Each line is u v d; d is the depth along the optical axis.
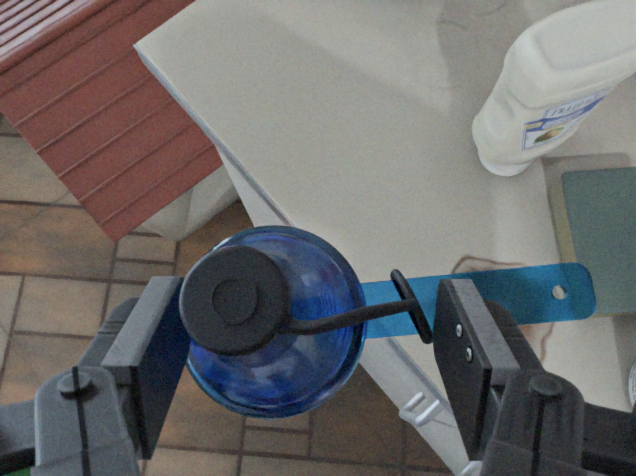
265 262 0.103
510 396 0.090
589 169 0.419
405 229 0.410
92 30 0.921
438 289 0.134
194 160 1.000
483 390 0.100
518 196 0.415
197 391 1.254
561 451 0.079
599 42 0.282
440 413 0.637
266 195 0.420
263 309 0.101
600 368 0.382
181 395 1.252
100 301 1.312
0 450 0.084
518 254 0.404
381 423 1.229
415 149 0.426
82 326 1.297
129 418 0.098
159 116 0.971
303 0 0.463
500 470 0.069
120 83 0.945
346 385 1.251
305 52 0.450
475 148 0.426
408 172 0.422
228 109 0.438
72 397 0.088
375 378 1.106
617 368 0.382
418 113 0.434
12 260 1.342
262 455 1.216
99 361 0.105
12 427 0.089
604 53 0.280
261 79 0.445
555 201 0.400
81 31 0.917
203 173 1.008
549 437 0.082
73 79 0.924
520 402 0.088
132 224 0.985
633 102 0.433
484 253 0.404
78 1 0.958
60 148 0.933
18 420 0.090
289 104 0.438
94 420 0.083
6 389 1.264
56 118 0.925
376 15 0.458
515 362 0.100
